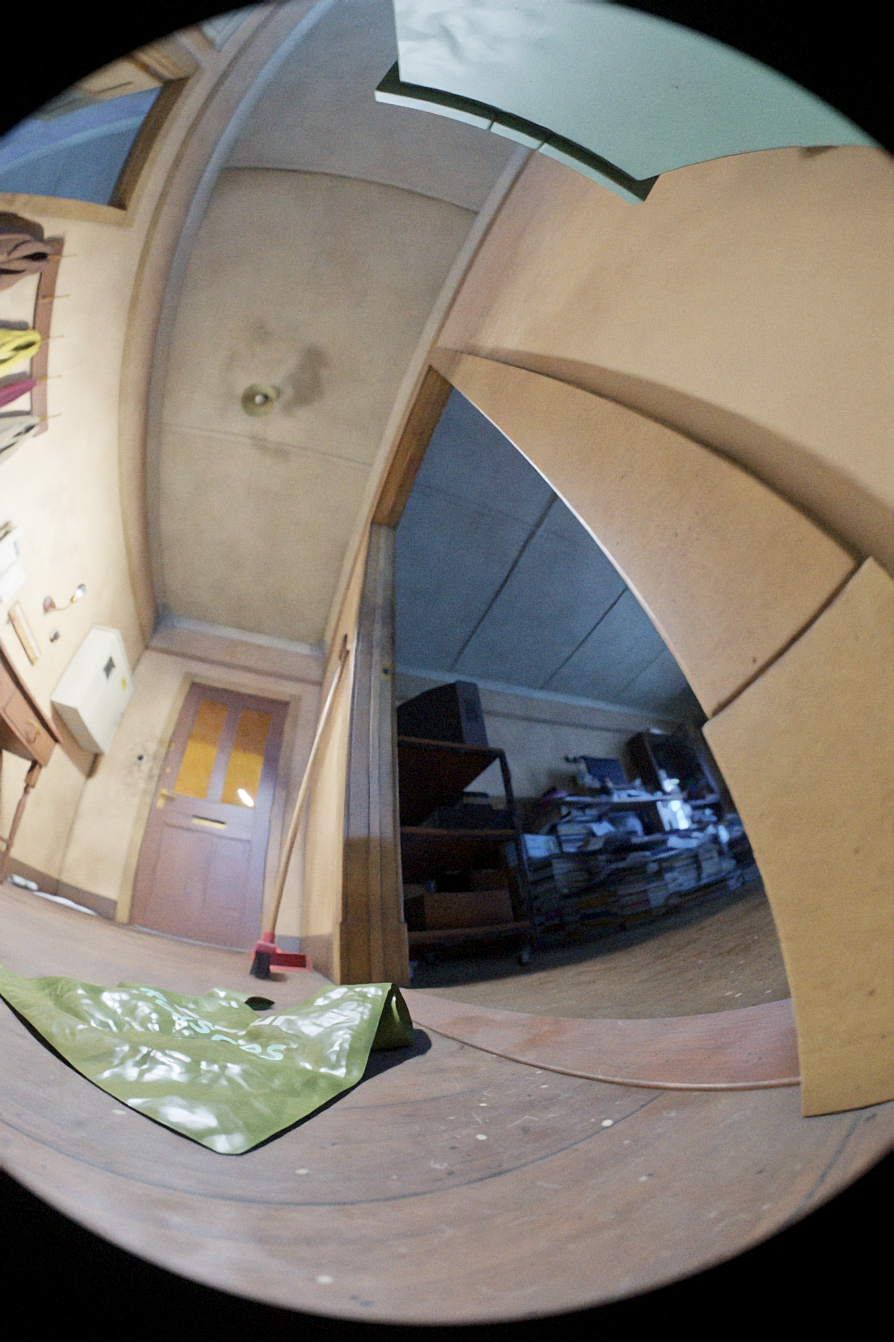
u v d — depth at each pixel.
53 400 0.884
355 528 2.756
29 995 0.084
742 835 2.171
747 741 0.104
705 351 0.148
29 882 0.995
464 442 2.344
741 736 0.107
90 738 1.783
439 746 1.317
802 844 0.072
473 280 1.043
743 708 0.109
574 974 0.537
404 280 1.510
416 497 2.629
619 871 1.852
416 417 1.602
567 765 3.890
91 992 0.138
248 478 2.355
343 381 1.961
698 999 0.184
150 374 1.576
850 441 0.076
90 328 0.850
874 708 0.061
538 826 3.028
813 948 0.052
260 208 0.986
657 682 4.620
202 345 1.592
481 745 1.419
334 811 1.213
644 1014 0.201
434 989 0.613
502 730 3.901
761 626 0.110
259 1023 0.204
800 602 0.095
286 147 0.666
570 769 3.865
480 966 1.088
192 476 2.253
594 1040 0.171
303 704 3.223
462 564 3.097
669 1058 0.102
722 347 0.135
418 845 1.178
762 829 0.088
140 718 2.460
